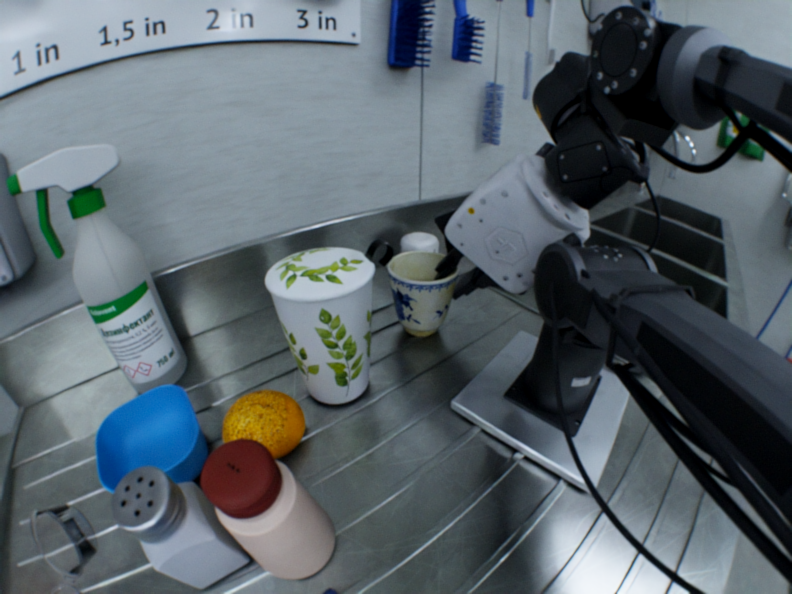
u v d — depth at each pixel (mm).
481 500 213
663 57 93
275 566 141
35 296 217
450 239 286
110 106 205
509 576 162
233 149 320
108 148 181
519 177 215
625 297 148
